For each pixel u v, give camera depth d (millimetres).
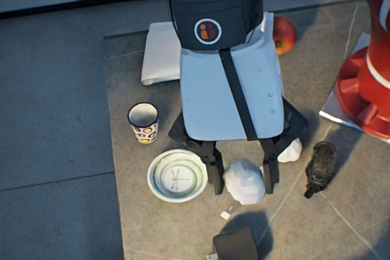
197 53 589
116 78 1150
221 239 937
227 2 526
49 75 2337
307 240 961
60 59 2378
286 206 994
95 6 2523
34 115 2239
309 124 1077
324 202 995
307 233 967
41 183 2087
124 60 1173
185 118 639
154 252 961
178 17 545
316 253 949
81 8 2520
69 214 2018
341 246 953
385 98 1019
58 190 2068
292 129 638
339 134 1064
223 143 1063
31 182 2089
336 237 962
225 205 999
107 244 1956
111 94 1131
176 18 548
